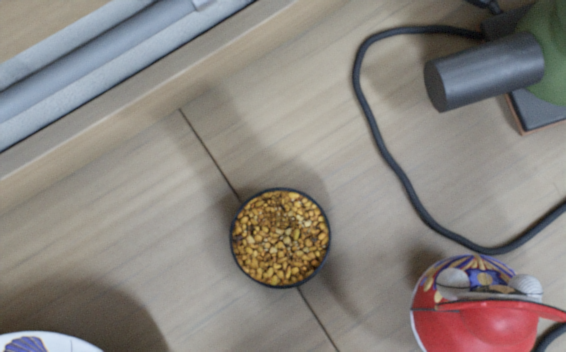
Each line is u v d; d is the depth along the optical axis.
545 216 0.543
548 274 0.533
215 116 0.567
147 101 0.521
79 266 0.543
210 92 0.572
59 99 0.491
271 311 0.532
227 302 0.534
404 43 0.577
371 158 0.556
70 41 0.437
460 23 0.579
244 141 0.562
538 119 0.545
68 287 0.540
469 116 0.562
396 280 0.534
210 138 0.563
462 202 0.546
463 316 0.414
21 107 0.432
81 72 0.436
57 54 0.441
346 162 0.556
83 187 0.557
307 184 0.553
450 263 0.473
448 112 0.563
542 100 0.549
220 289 0.536
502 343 0.406
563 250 0.537
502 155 0.554
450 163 0.554
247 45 0.538
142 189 0.555
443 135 0.559
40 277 0.542
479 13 0.581
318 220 0.521
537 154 0.553
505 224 0.542
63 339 0.488
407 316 0.528
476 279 0.454
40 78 0.431
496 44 0.519
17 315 0.536
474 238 0.540
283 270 0.515
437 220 0.544
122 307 0.535
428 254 0.538
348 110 0.566
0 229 0.551
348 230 0.544
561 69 0.514
